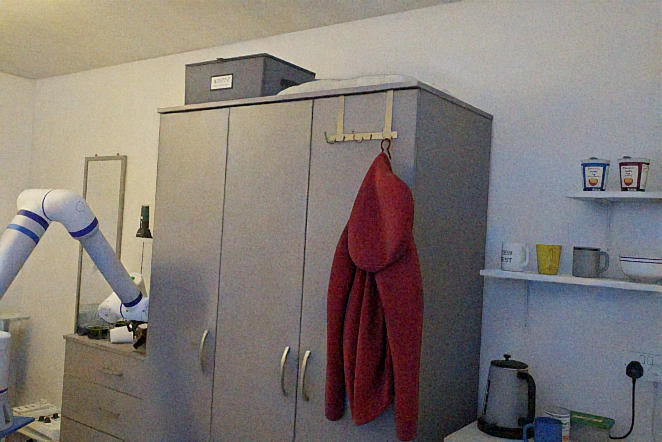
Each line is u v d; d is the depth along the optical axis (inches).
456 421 83.71
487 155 89.23
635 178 73.53
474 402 88.40
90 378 116.64
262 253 85.19
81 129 153.94
